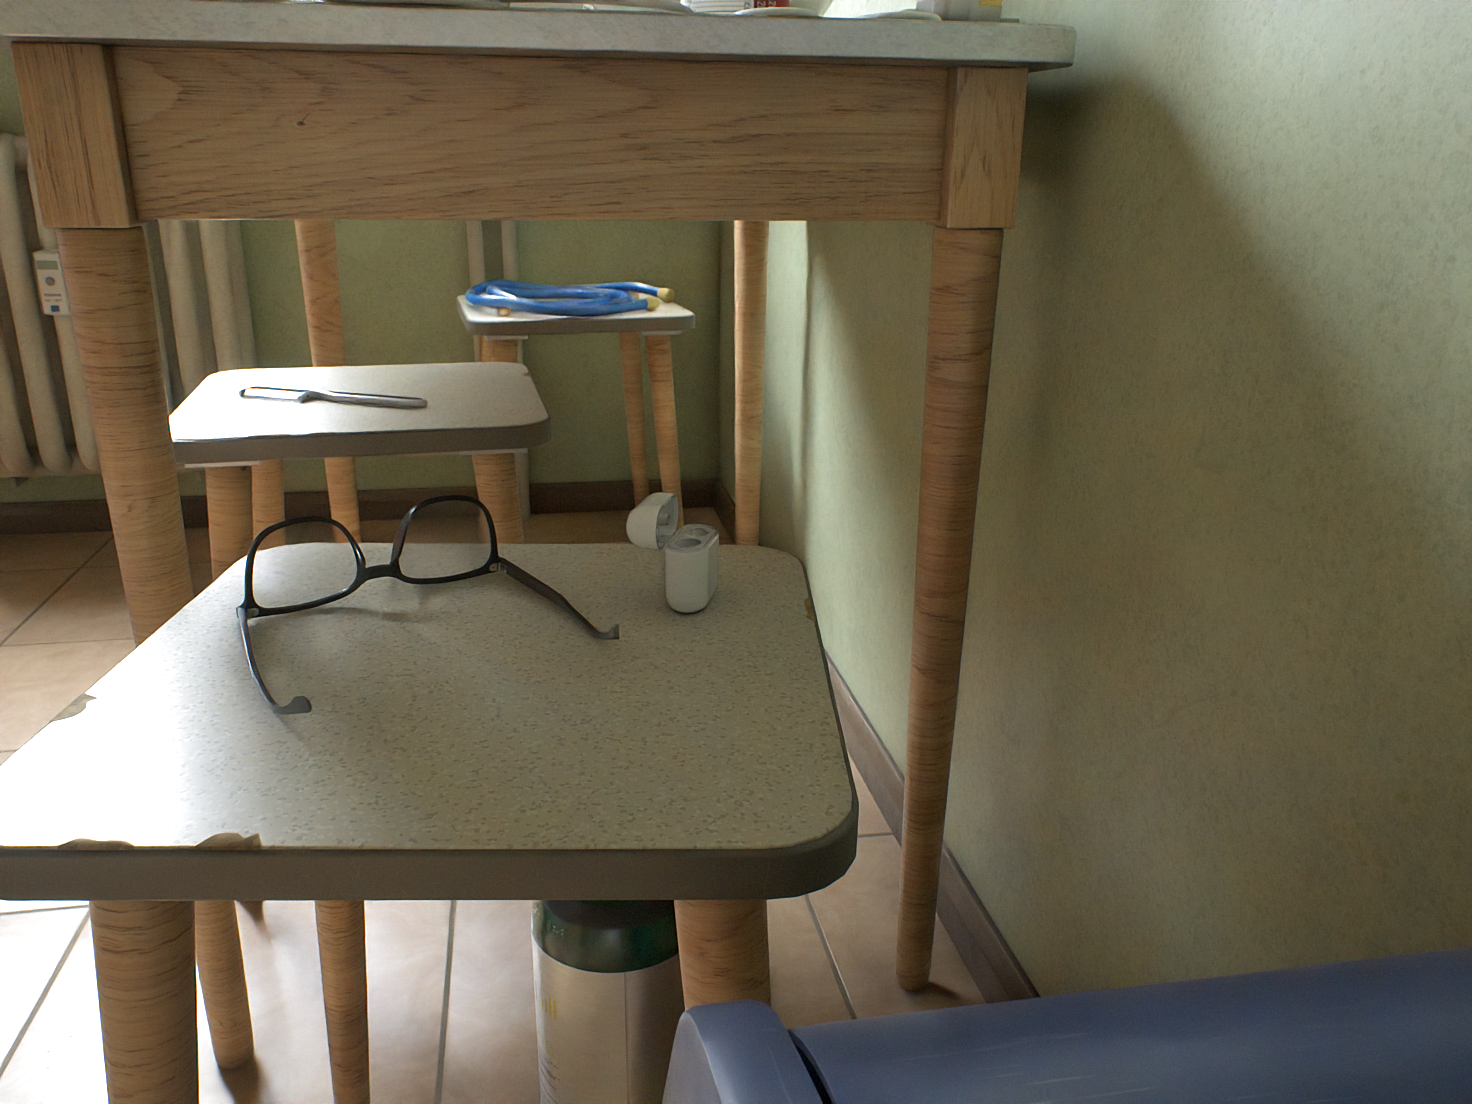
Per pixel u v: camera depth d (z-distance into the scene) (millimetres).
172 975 456
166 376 1933
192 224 1943
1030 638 889
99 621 1741
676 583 589
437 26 646
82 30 618
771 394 1790
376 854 395
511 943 1045
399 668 531
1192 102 643
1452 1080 247
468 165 719
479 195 726
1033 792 897
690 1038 272
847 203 767
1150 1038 263
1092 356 770
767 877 400
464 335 2156
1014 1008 288
